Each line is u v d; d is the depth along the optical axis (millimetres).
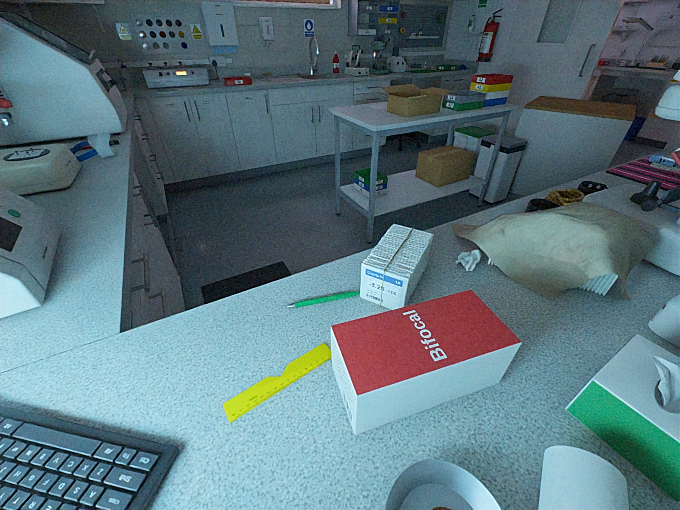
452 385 380
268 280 1933
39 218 661
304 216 2622
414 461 351
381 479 337
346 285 594
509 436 373
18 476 323
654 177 1023
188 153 2836
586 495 272
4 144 1267
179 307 1416
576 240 521
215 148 2927
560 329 507
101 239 725
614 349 475
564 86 3114
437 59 4283
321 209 2725
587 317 528
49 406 402
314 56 3497
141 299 818
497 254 603
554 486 290
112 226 773
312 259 2128
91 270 631
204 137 2831
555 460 309
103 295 571
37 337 493
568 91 3097
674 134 2567
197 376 438
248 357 463
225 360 459
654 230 619
